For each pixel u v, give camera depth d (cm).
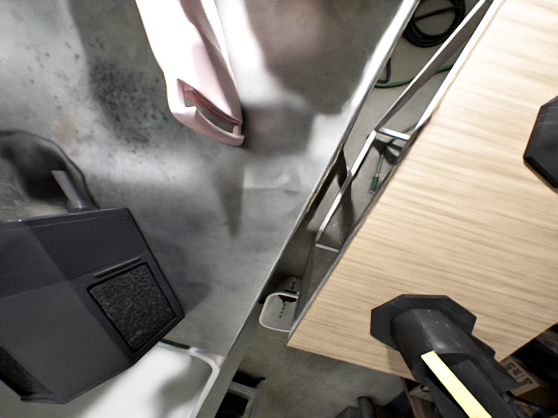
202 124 5.9
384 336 30.6
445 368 19.9
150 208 10.7
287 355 145.8
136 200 10.6
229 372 78.8
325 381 153.5
